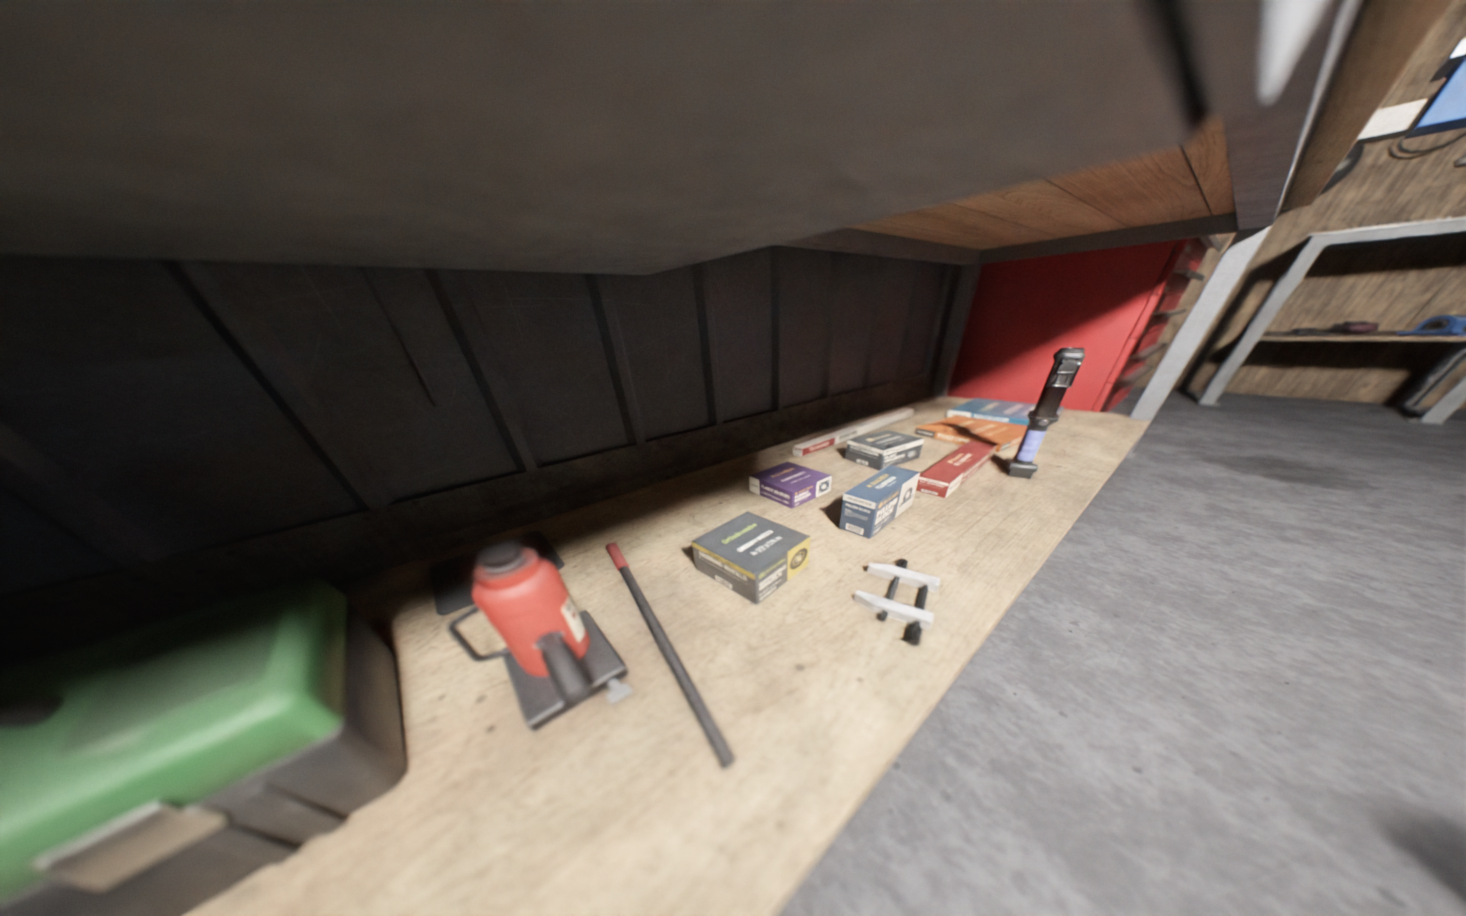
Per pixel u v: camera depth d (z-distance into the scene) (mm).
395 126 145
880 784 414
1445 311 1513
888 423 1262
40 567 424
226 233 274
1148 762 422
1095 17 107
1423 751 420
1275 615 607
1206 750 430
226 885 254
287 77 115
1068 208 793
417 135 152
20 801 188
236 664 261
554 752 333
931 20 105
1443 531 794
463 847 274
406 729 358
